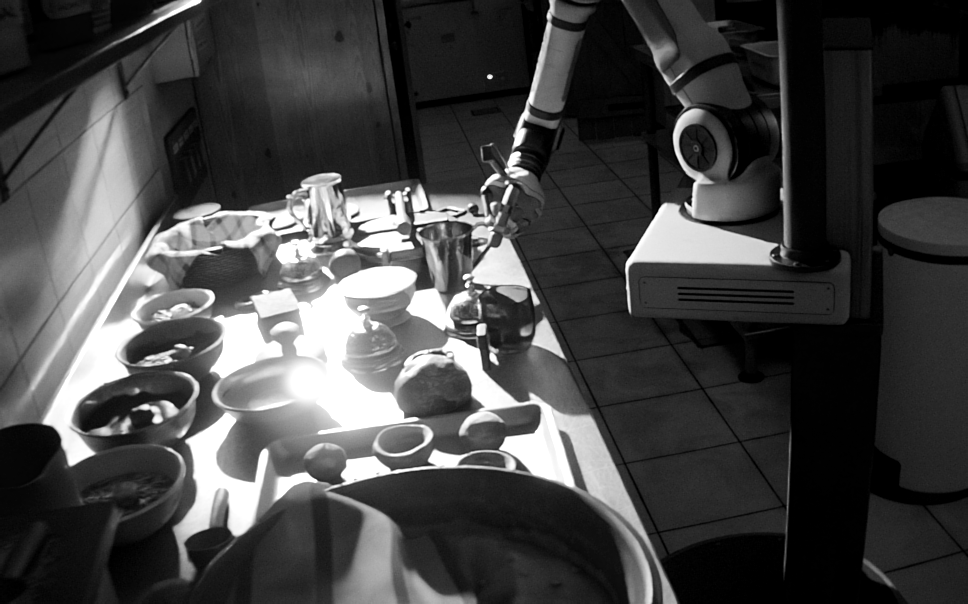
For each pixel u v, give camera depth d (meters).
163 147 2.272
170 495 1.036
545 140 1.617
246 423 1.261
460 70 7.386
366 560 0.802
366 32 2.735
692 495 2.465
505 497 0.875
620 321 3.492
